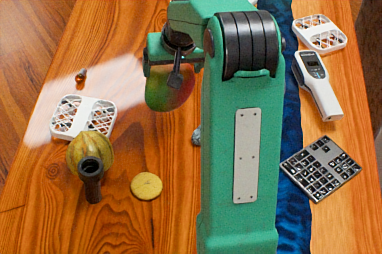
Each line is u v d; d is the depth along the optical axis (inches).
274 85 23.41
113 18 57.73
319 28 56.50
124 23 57.28
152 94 43.76
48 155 45.39
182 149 46.74
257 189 25.32
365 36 74.72
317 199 43.61
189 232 41.51
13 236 40.13
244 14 22.75
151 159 45.84
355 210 43.63
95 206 42.47
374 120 70.48
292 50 56.16
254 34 22.21
